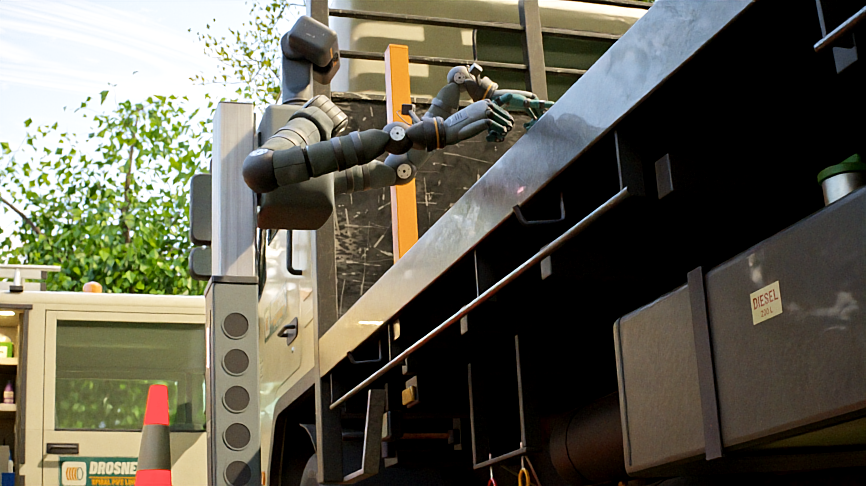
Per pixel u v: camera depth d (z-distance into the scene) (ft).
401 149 7.347
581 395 12.649
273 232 17.382
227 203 8.244
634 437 6.678
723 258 7.516
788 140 6.694
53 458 21.211
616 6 14.661
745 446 5.631
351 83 13.854
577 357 10.356
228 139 8.385
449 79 9.414
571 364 10.319
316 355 12.208
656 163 5.921
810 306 5.143
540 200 7.507
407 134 7.318
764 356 5.473
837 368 4.931
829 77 5.863
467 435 13.388
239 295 8.034
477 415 9.543
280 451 16.302
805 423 5.140
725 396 5.782
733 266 5.772
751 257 5.620
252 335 7.977
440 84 14.141
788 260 5.323
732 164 5.910
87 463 21.363
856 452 6.081
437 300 9.839
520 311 8.666
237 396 7.825
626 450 6.763
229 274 8.098
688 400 6.126
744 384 5.624
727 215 8.010
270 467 16.357
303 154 7.284
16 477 21.293
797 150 6.858
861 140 6.744
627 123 6.344
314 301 12.394
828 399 4.979
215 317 7.943
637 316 6.718
